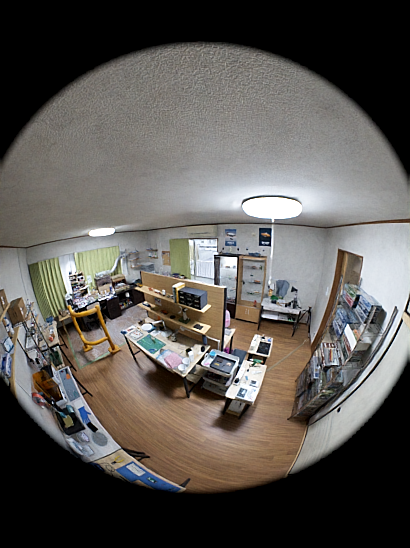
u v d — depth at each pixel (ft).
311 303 8.421
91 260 10.482
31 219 1.311
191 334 6.020
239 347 7.939
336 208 2.163
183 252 13.797
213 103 0.415
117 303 11.091
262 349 4.885
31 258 5.319
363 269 2.568
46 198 0.995
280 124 0.499
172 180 1.790
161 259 15.852
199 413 3.757
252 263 10.470
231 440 2.244
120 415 2.961
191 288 5.256
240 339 8.690
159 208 3.851
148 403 4.042
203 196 2.818
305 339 7.327
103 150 0.709
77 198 1.561
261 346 5.074
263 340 5.468
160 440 2.189
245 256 9.637
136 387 4.838
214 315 5.069
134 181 1.605
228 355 4.922
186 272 14.010
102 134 0.506
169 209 4.166
